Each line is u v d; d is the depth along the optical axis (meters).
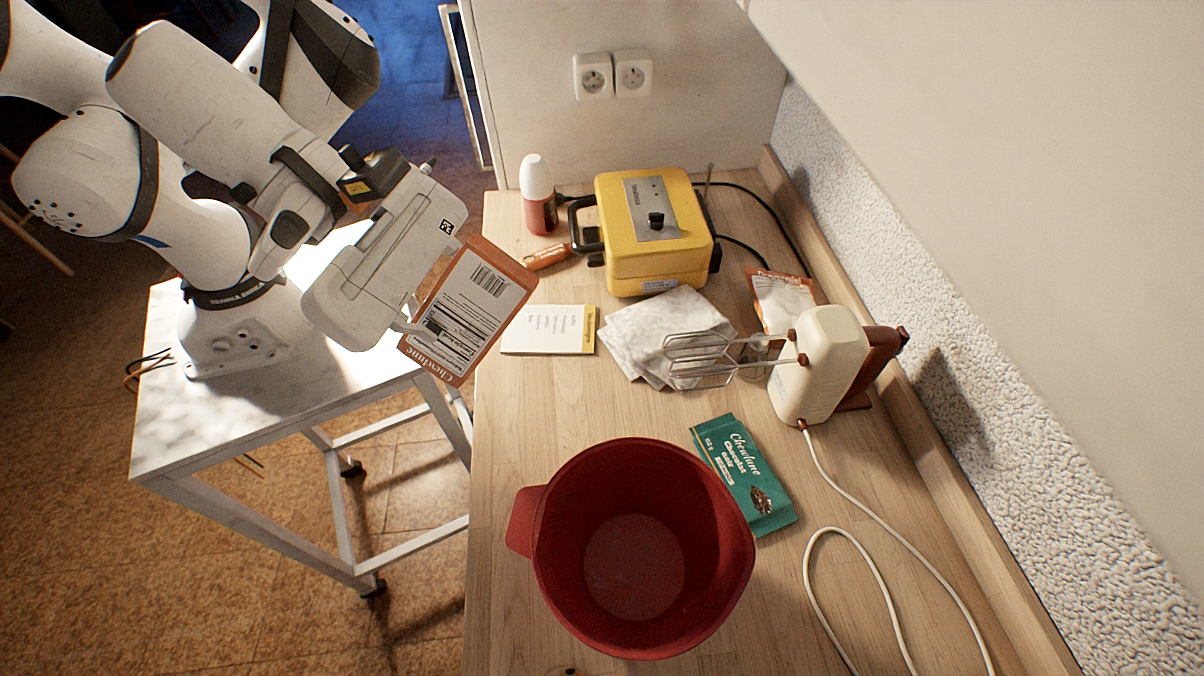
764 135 1.022
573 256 0.925
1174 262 0.096
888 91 0.171
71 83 0.545
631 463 0.584
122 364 1.948
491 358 0.788
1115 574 0.432
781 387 0.676
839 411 0.700
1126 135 0.102
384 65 3.527
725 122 0.991
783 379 0.668
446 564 1.448
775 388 0.699
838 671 0.520
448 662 1.297
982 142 0.136
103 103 0.559
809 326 0.590
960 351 0.579
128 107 0.373
